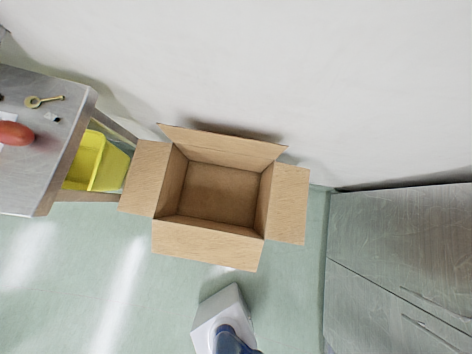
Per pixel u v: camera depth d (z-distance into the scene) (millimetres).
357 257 913
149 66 429
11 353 1162
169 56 383
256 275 1227
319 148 663
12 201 432
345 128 504
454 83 328
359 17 253
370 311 807
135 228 1283
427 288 632
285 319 1183
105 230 1281
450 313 541
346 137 550
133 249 1257
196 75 418
